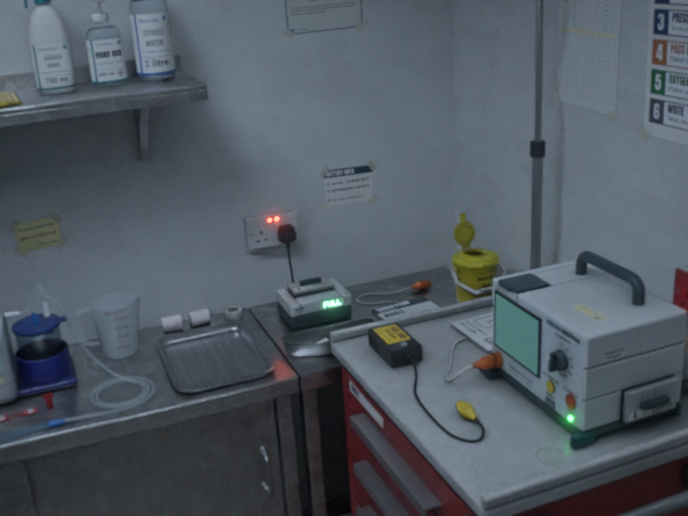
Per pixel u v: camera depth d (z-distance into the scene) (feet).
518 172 7.122
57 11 6.025
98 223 7.038
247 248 7.611
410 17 7.518
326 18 7.230
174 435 6.454
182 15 6.779
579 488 4.600
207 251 7.476
